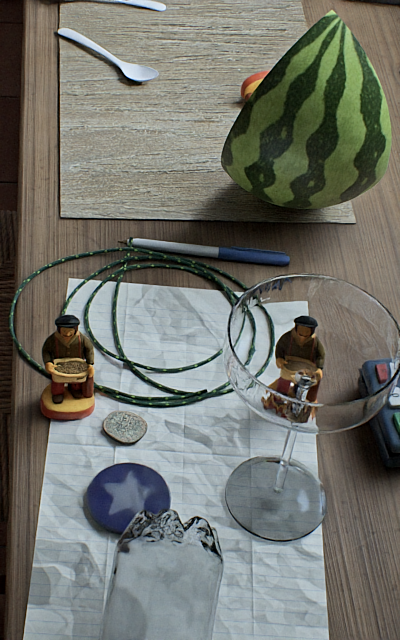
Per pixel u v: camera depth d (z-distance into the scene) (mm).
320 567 789
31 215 991
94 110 1092
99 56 1150
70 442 837
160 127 1085
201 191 1031
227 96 1127
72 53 1149
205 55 1169
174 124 1090
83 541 784
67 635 737
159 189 1027
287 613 763
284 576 781
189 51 1171
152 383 878
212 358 900
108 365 889
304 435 863
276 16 1229
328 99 875
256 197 1033
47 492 807
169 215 1006
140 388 877
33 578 762
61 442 836
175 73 1144
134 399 869
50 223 987
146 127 1083
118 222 996
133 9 1211
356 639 756
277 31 1210
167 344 909
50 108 1091
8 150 2212
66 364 817
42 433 840
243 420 866
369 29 1234
